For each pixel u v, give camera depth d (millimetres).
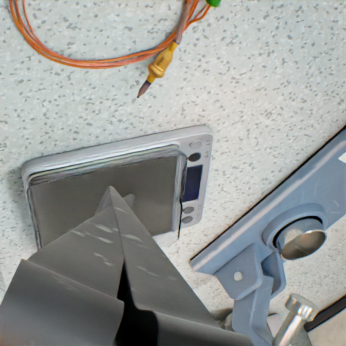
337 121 457
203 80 400
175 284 139
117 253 143
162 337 109
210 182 484
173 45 363
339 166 480
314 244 534
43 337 106
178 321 114
